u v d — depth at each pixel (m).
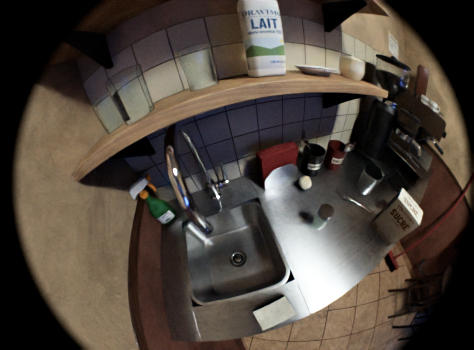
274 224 0.433
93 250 0.155
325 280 0.281
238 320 0.249
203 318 0.257
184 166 0.479
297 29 0.218
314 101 0.425
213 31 0.201
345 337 0.411
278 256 0.389
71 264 0.080
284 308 0.237
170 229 0.476
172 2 0.097
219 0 0.130
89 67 0.116
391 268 0.642
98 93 0.188
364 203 0.403
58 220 0.085
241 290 0.427
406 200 0.202
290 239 0.390
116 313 0.116
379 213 0.329
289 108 0.429
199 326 0.238
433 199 0.336
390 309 0.360
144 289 0.248
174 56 0.224
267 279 0.445
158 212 0.436
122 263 0.226
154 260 0.361
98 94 0.190
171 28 0.160
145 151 0.331
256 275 0.463
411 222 0.173
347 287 0.244
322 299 0.246
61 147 0.108
